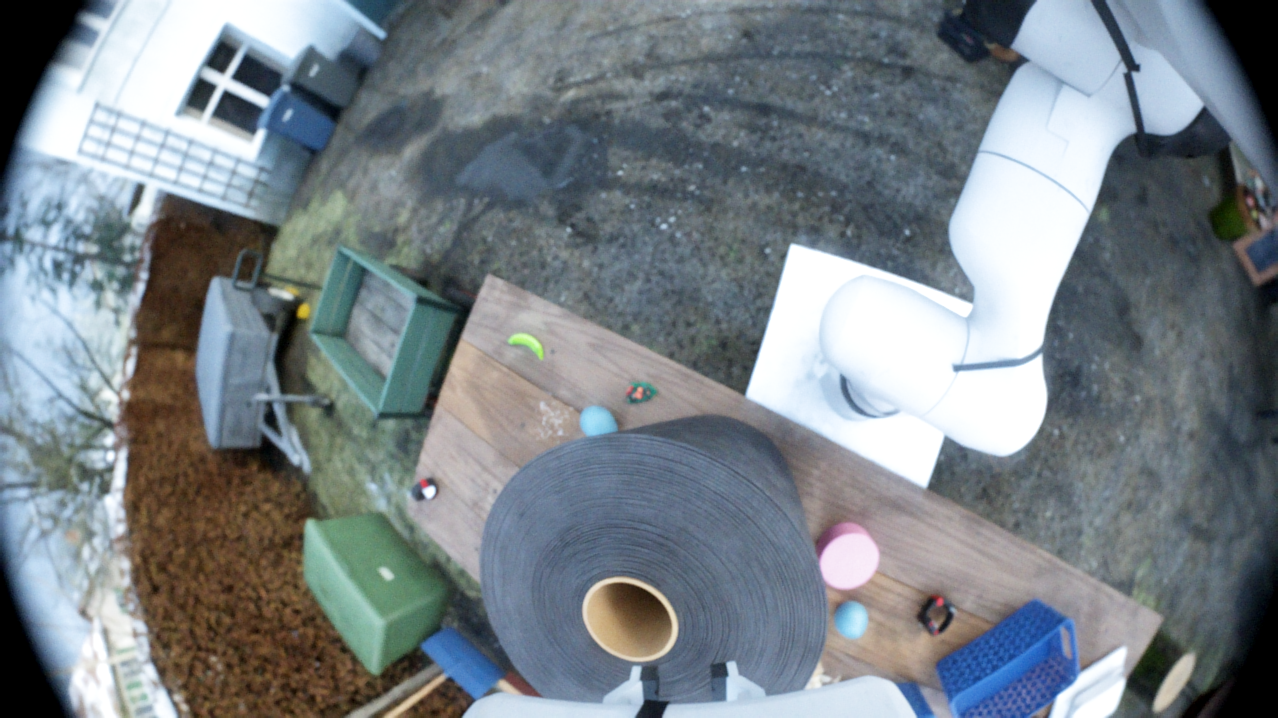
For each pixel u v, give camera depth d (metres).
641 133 1.593
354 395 2.163
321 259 2.551
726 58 1.483
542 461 0.302
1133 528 0.700
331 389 2.291
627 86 1.645
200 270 2.432
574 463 0.293
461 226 1.914
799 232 1.342
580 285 1.625
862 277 0.302
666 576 0.264
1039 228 0.166
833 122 1.309
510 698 0.134
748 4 1.462
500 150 1.879
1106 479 0.808
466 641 1.709
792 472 0.603
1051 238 0.163
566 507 0.301
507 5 2.117
